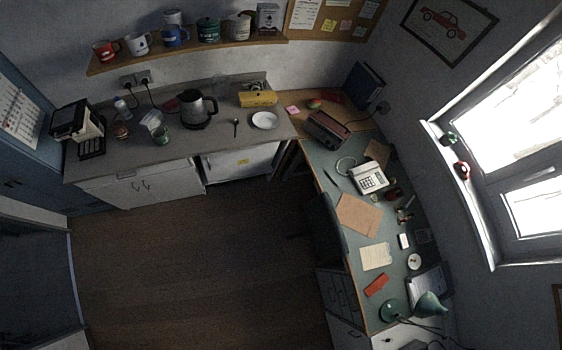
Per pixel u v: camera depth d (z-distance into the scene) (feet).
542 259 1.404
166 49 2.377
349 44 3.513
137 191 4.745
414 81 3.027
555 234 1.275
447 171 2.839
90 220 6.046
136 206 5.794
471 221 2.473
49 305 4.946
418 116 3.270
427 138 3.231
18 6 1.445
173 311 5.123
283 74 4.289
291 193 6.386
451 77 2.273
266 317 5.075
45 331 4.587
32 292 5.054
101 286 5.305
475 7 1.297
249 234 5.944
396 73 3.352
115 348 4.597
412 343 2.607
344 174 3.937
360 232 3.540
